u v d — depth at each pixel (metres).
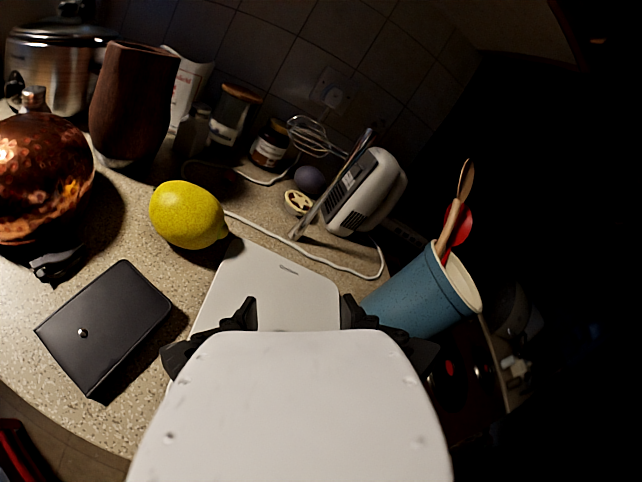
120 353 0.137
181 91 0.378
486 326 0.494
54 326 0.120
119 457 0.420
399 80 0.414
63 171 0.165
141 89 0.229
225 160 0.456
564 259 0.565
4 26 0.180
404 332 0.105
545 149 0.359
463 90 0.379
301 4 0.355
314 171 0.475
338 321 0.261
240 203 0.377
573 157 0.279
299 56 0.428
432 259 0.220
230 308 0.216
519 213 0.517
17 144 0.126
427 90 0.409
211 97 0.510
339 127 0.510
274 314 0.233
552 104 0.274
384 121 0.479
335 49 0.405
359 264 0.405
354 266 0.394
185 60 0.342
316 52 0.416
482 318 0.519
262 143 0.463
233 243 0.282
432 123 0.451
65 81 0.252
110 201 0.255
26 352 0.098
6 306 0.109
